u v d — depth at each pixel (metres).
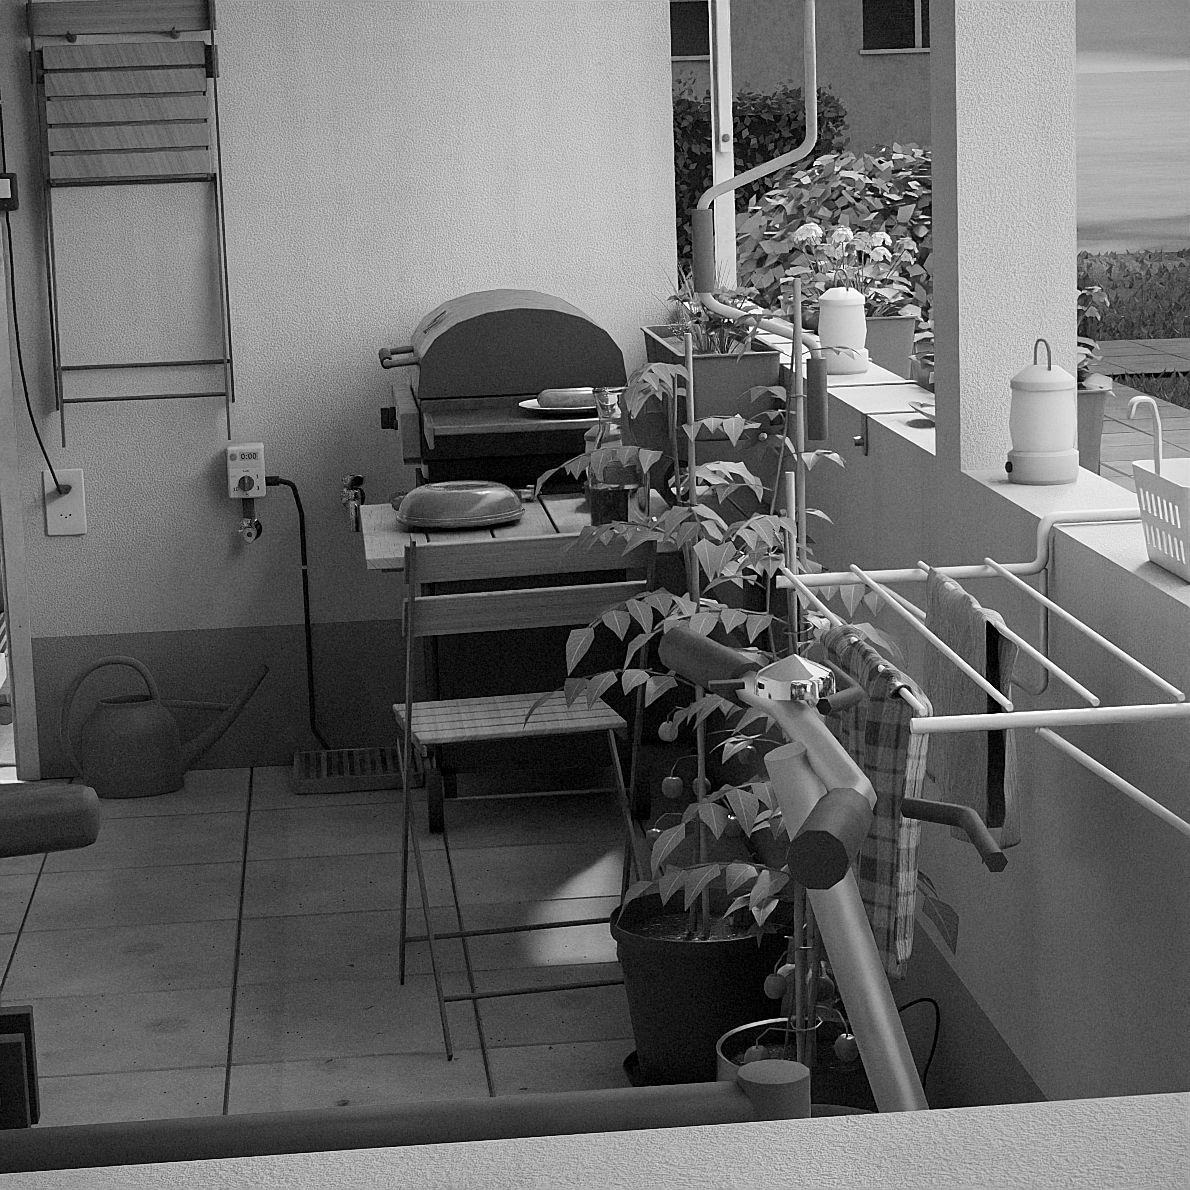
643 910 4.438
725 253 6.295
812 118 3.813
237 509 6.366
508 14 6.237
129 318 6.269
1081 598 3.069
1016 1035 3.476
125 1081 4.449
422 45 6.230
